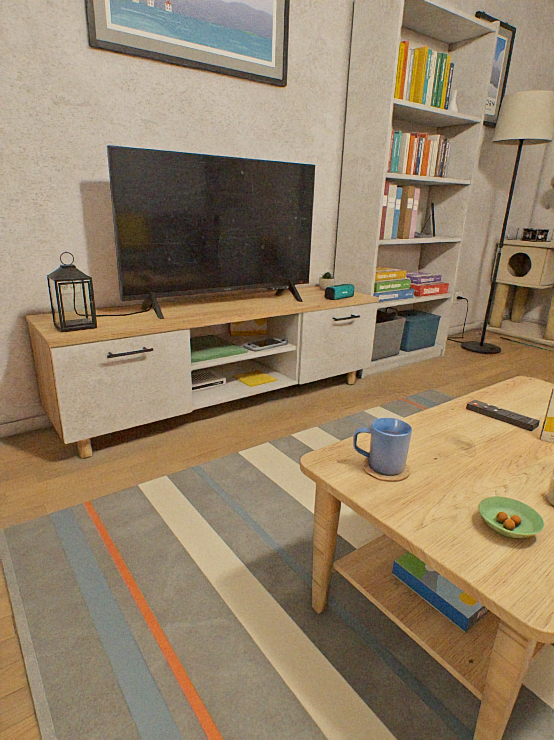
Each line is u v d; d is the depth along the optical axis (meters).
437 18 2.328
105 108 1.774
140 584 1.196
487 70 2.541
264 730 0.874
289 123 2.261
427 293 2.832
